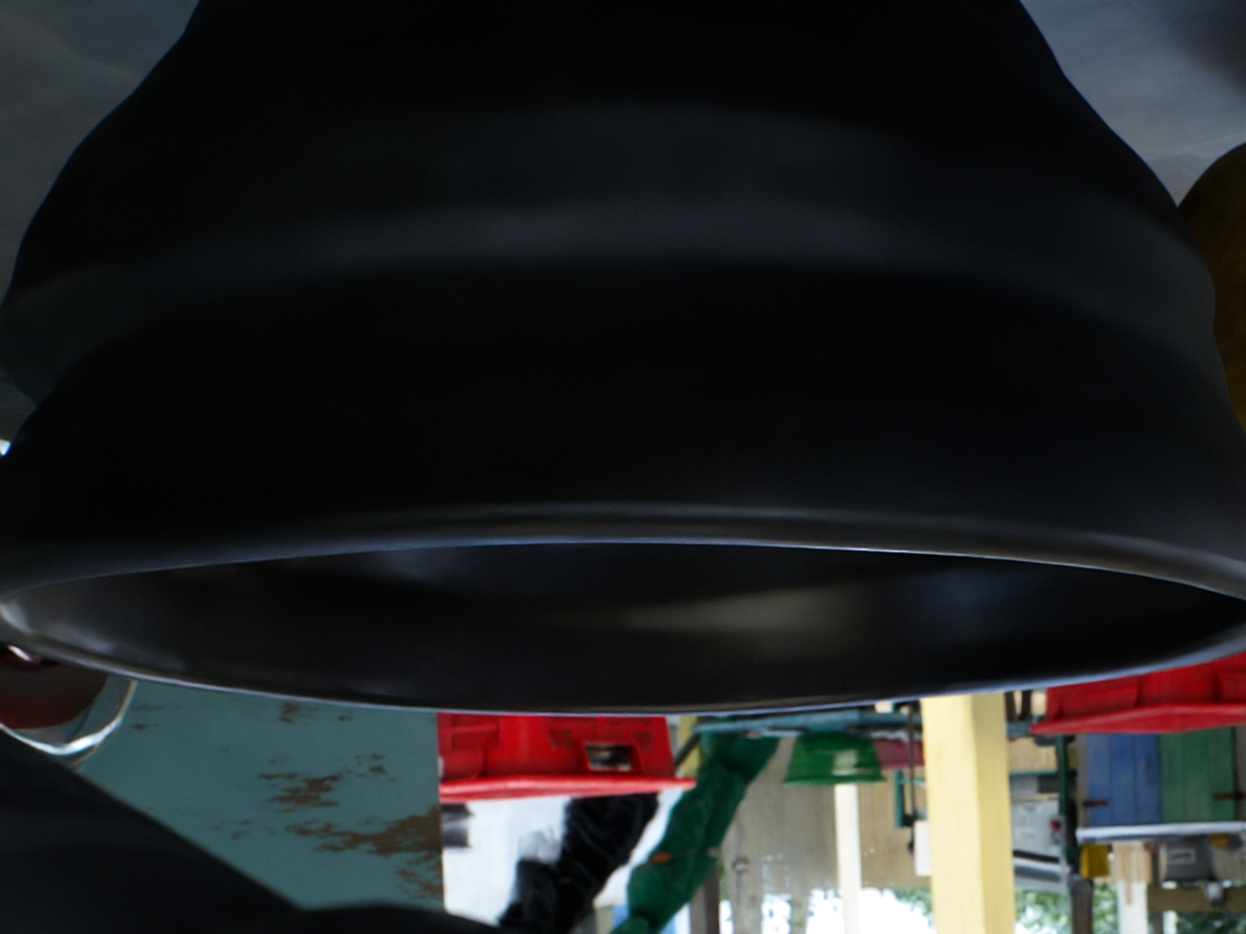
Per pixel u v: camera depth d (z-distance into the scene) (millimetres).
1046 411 132
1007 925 2982
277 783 482
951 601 222
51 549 127
